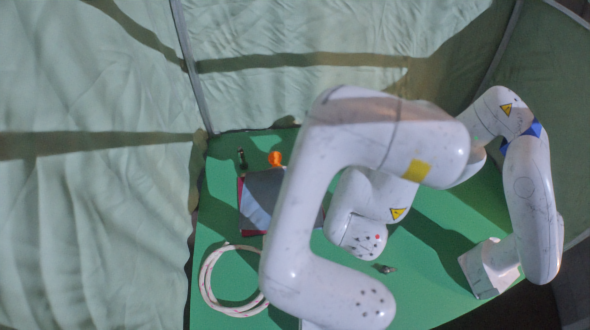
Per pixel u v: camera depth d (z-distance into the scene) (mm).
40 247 125
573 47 270
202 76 609
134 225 310
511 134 264
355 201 328
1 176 90
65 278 149
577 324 488
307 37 566
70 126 183
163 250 396
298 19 523
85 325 150
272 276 220
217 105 693
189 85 598
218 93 663
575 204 333
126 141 301
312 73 650
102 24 216
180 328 374
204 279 464
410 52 603
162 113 443
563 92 352
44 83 139
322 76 657
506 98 252
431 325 377
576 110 312
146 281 298
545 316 790
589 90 250
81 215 189
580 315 499
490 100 274
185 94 558
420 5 485
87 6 180
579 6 440
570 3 466
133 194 314
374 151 195
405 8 501
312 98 719
